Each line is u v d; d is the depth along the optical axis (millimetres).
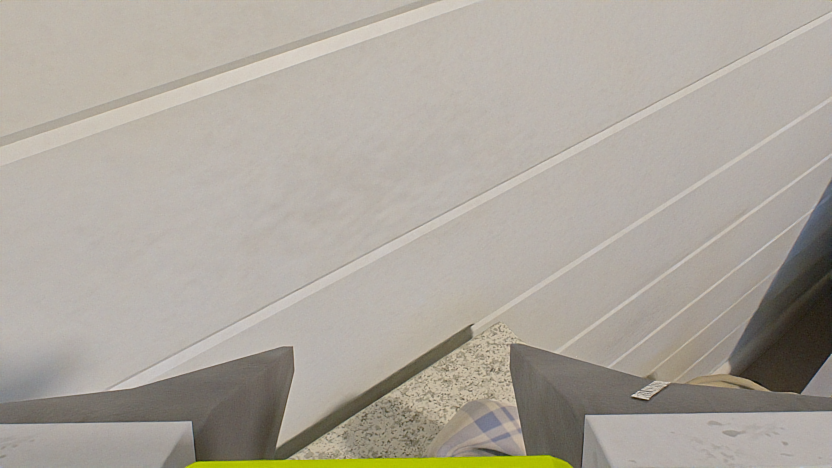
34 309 256
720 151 633
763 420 77
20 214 231
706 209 708
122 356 300
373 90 303
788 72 627
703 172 636
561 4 353
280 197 305
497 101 367
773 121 680
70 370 285
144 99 238
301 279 348
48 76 211
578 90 413
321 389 423
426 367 501
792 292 1385
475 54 333
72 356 281
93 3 207
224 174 277
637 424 76
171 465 71
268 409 116
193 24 231
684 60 479
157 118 243
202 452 81
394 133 328
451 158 370
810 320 1589
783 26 557
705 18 463
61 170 231
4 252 235
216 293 314
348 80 290
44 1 198
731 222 796
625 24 403
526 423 120
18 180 223
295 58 267
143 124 241
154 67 231
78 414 84
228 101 258
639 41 425
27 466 68
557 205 484
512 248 478
